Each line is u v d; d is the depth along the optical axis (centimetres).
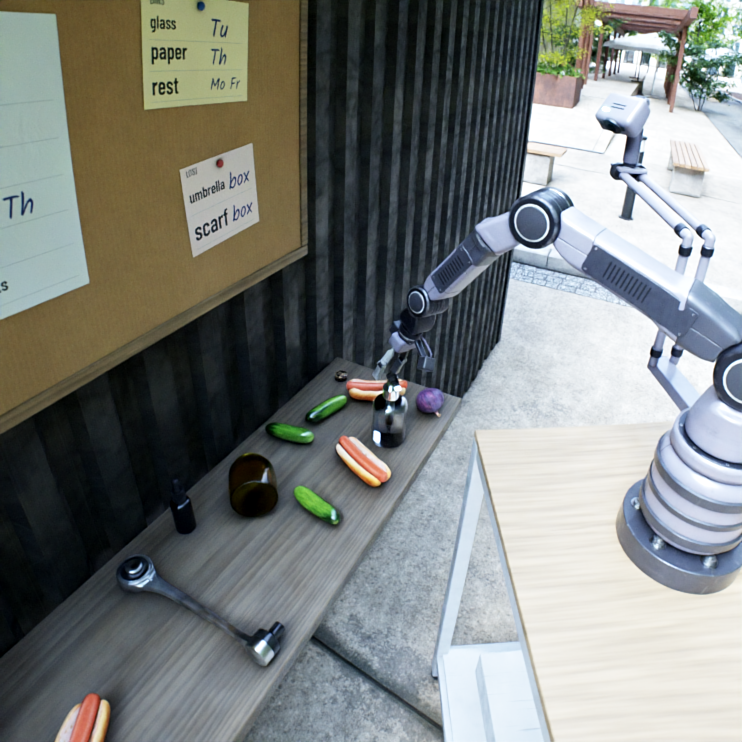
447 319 204.6
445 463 222.0
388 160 130.2
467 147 181.2
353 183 115.9
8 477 55.2
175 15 61.2
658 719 53.9
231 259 82.1
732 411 62.9
